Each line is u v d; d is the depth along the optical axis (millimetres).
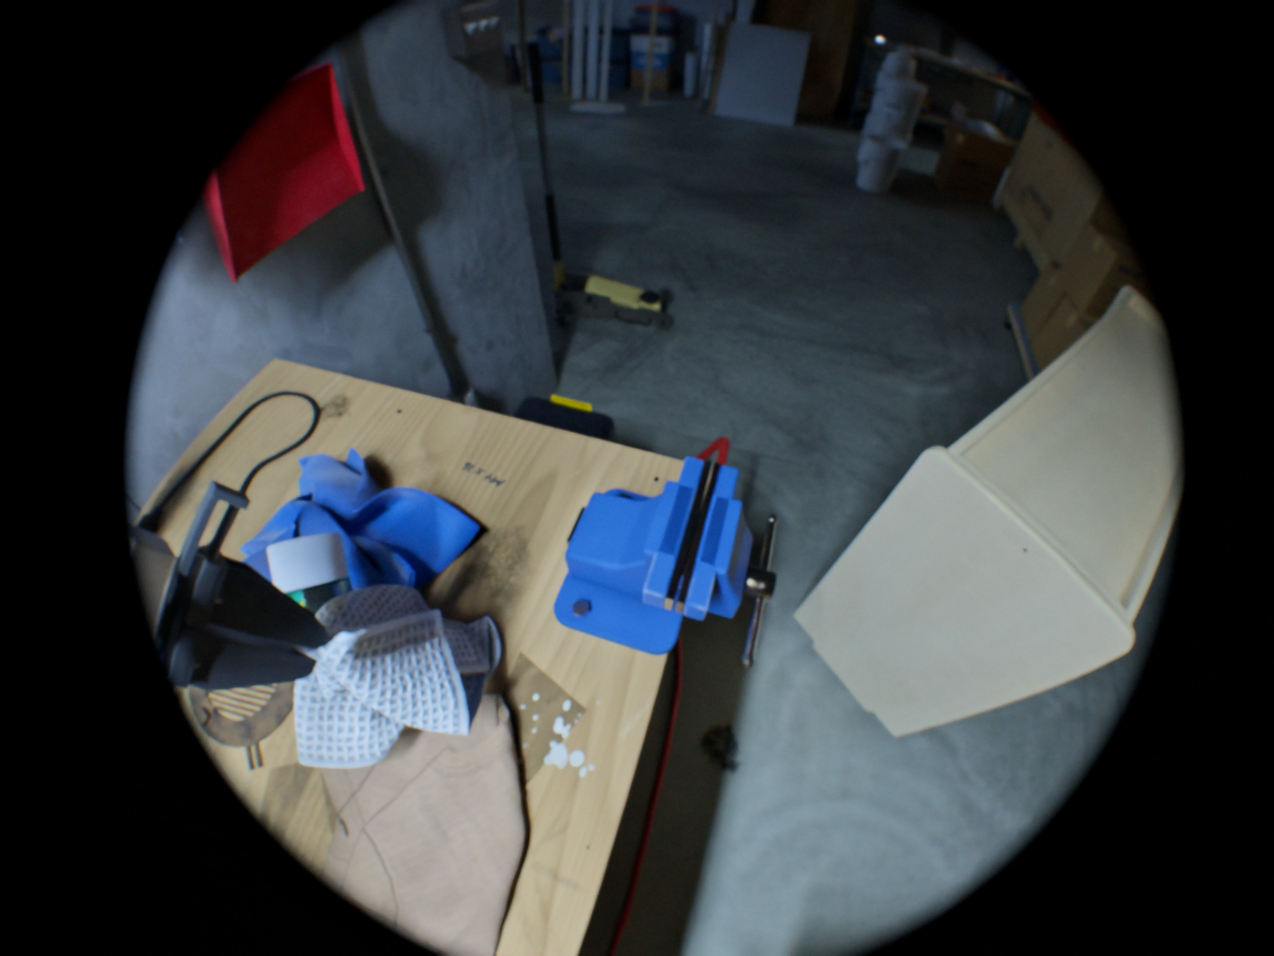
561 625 463
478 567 498
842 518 1600
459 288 1143
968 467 671
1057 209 2488
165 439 542
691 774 1126
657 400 1916
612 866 996
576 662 442
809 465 1736
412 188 889
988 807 1058
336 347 823
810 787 1109
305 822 338
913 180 3622
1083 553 629
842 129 4394
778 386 1990
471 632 437
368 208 799
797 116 4578
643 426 1827
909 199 3347
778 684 1267
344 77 623
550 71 5015
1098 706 1195
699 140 3888
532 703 418
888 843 1024
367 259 835
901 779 1116
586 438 612
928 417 1913
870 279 2561
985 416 1934
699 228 2835
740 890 969
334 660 264
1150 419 822
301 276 707
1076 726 1167
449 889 315
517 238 1339
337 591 364
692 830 1049
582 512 472
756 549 1518
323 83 546
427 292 1032
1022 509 627
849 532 1567
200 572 208
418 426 615
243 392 648
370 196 794
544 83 5153
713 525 395
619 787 379
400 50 723
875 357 2136
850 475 1714
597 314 2189
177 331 523
